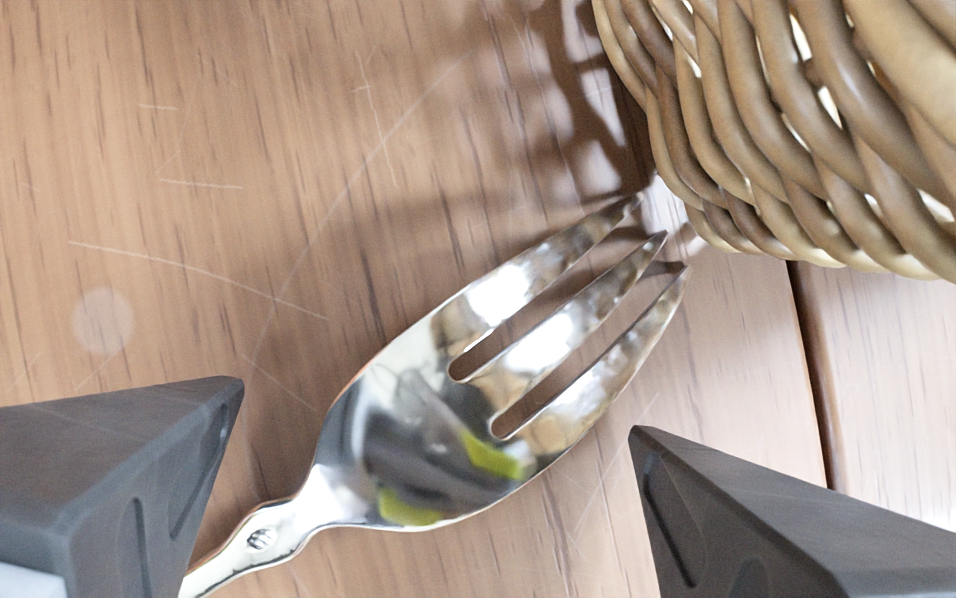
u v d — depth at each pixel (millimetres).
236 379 102
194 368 106
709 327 119
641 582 115
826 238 71
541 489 113
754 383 120
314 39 111
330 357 109
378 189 112
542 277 95
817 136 58
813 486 82
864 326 124
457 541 111
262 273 109
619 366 97
